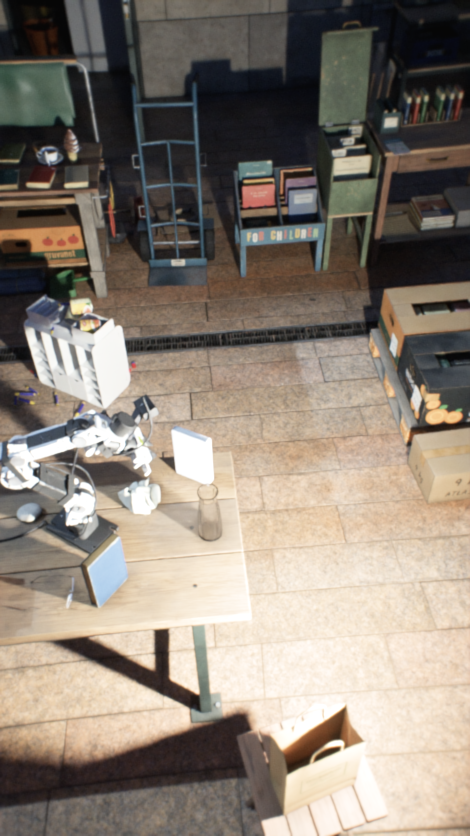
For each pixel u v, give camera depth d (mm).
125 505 2295
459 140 4176
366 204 4340
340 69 4313
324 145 4348
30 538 2224
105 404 3744
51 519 2275
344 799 1944
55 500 2332
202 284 4579
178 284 4588
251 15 6474
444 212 4594
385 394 3751
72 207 4415
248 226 4465
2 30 6426
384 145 4187
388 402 3705
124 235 4966
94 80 7222
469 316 3581
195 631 2154
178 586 2077
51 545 2202
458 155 4189
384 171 4216
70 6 6941
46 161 4221
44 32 7453
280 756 1799
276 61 6744
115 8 6951
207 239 4608
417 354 3384
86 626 1997
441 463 3132
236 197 4500
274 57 6719
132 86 4044
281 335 4169
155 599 2049
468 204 4569
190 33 6529
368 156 4262
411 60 6012
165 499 2317
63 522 2251
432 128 4313
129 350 4117
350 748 1769
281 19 6514
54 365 3795
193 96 4043
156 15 6416
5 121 4273
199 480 2361
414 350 3406
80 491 2112
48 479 2044
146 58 6641
